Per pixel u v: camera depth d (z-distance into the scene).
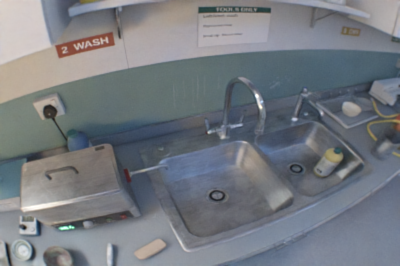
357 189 0.719
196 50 0.717
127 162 0.837
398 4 0.425
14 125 0.643
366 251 1.178
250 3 0.623
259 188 0.925
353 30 0.846
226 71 0.826
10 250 0.484
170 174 0.928
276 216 0.659
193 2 0.569
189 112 0.926
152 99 0.810
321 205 0.681
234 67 0.823
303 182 0.950
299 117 1.041
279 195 0.798
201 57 0.741
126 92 0.745
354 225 1.387
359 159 0.837
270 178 0.830
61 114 0.670
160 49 0.669
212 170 1.011
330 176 0.967
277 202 0.820
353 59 1.020
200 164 0.952
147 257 0.537
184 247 0.581
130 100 0.777
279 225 0.635
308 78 1.016
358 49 0.974
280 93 1.031
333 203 0.683
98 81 0.671
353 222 1.410
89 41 0.554
